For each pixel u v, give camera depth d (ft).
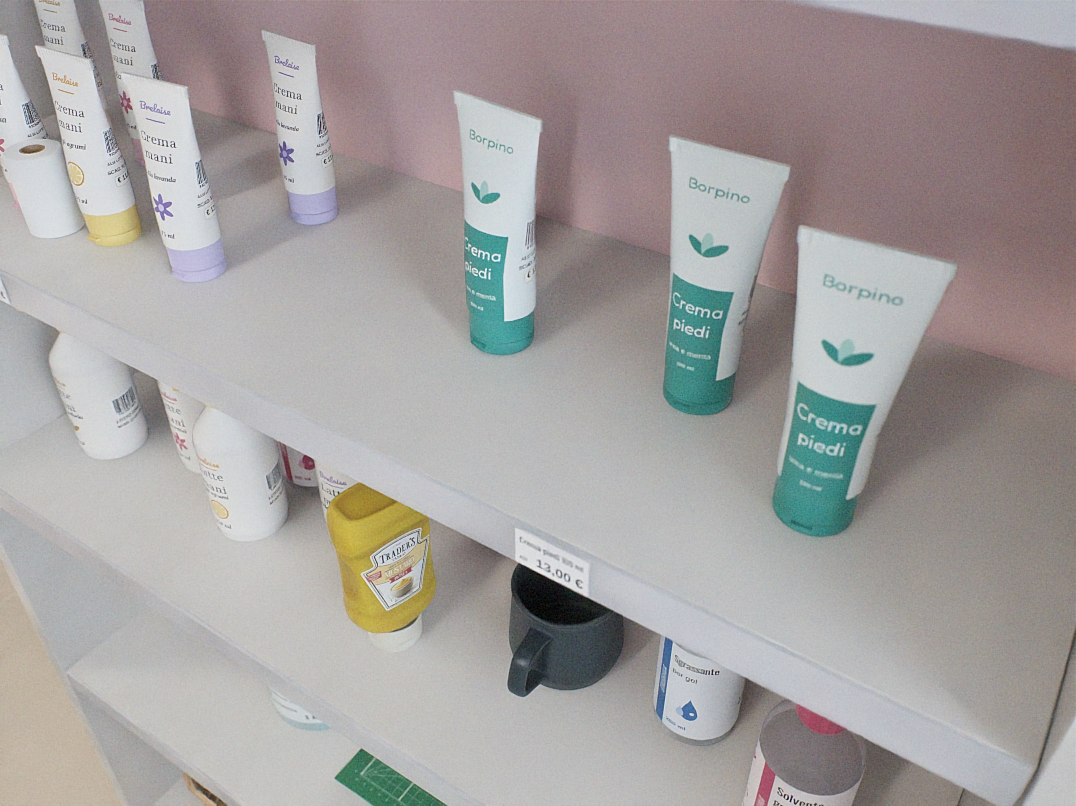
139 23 2.246
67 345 2.731
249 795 3.124
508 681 2.116
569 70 2.010
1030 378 1.752
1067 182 1.583
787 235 1.922
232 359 1.784
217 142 2.594
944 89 1.616
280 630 2.430
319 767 3.205
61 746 4.794
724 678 2.020
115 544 2.664
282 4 2.378
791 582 1.357
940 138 1.660
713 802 2.069
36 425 3.055
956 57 1.580
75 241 2.144
